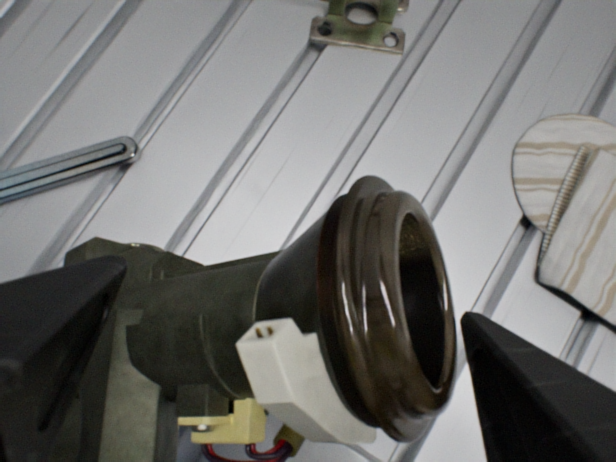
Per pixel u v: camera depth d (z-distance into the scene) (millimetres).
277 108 271
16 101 252
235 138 254
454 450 232
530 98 267
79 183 246
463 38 271
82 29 261
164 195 247
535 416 70
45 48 258
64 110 253
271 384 64
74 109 253
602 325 246
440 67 267
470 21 273
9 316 63
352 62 265
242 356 64
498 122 263
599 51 274
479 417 85
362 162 255
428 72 266
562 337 244
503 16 275
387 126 260
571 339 256
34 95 253
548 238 249
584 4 279
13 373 54
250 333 66
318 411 68
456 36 271
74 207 244
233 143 254
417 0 274
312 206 262
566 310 246
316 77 263
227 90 259
